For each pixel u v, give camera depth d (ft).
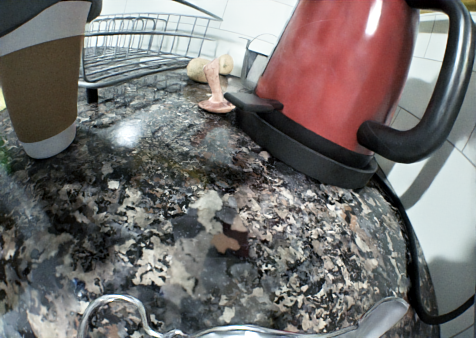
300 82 0.424
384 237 0.382
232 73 1.304
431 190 0.420
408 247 0.375
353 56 0.328
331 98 0.396
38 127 0.211
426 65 0.466
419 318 0.193
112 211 0.253
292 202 0.389
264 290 0.230
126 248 0.220
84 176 0.280
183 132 0.481
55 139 0.262
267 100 0.455
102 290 0.165
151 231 0.253
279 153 0.489
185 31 1.163
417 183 0.503
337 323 0.201
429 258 0.334
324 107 0.412
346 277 0.271
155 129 0.457
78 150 0.320
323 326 0.196
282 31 0.462
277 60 0.472
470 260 0.167
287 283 0.246
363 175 0.469
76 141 0.337
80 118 0.406
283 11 0.939
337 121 0.414
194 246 0.257
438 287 0.244
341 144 0.444
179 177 0.353
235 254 0.265
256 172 0.434
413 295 0.238
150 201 0.292
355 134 0.421
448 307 0.167
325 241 0.328
